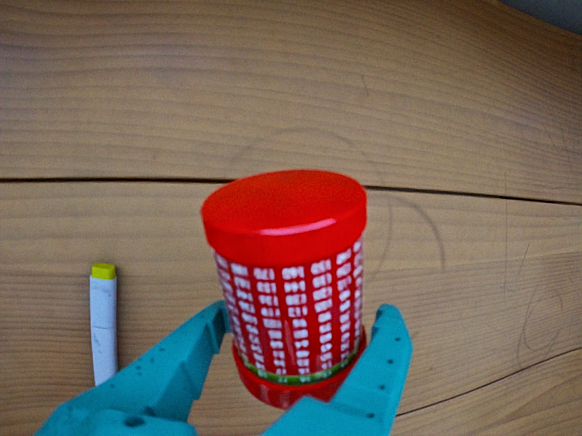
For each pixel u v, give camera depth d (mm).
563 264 252
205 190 162
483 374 234
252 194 92
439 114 194
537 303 245
